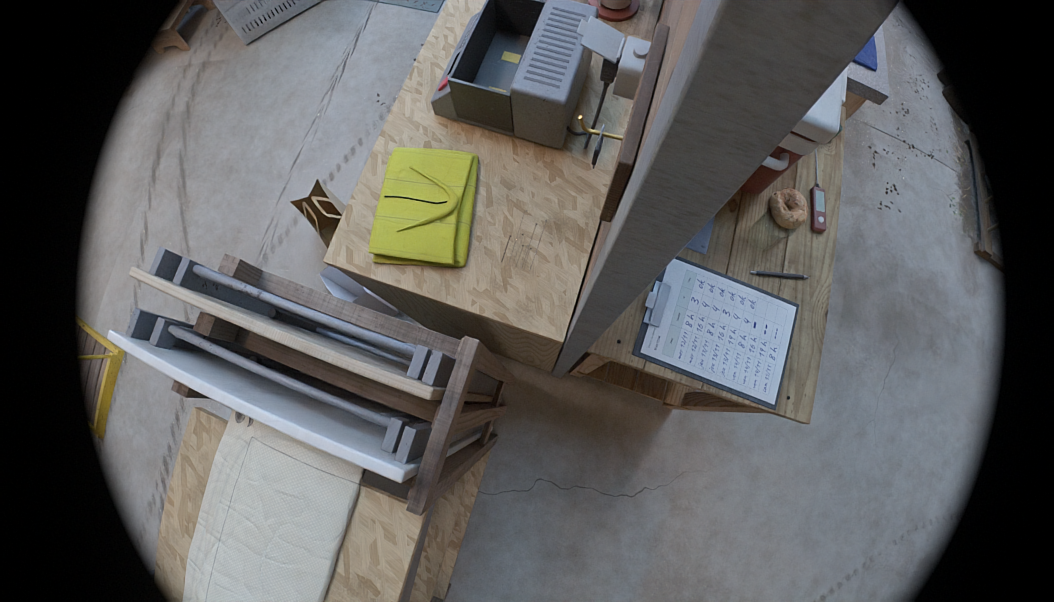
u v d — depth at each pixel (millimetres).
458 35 933
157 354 592
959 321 1710
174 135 1909
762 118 133
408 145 869
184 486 606
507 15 855
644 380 1419
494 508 1553
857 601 1458
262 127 1906
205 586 561
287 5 1968
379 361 840
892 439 1600
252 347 747
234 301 850
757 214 893
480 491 1566
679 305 844
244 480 596
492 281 806
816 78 110
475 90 760
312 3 2047
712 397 1170
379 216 802
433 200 808
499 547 1523
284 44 2019
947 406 1626
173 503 599
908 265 1767
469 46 787
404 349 651
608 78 633
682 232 226
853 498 1552
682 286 852
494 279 807
